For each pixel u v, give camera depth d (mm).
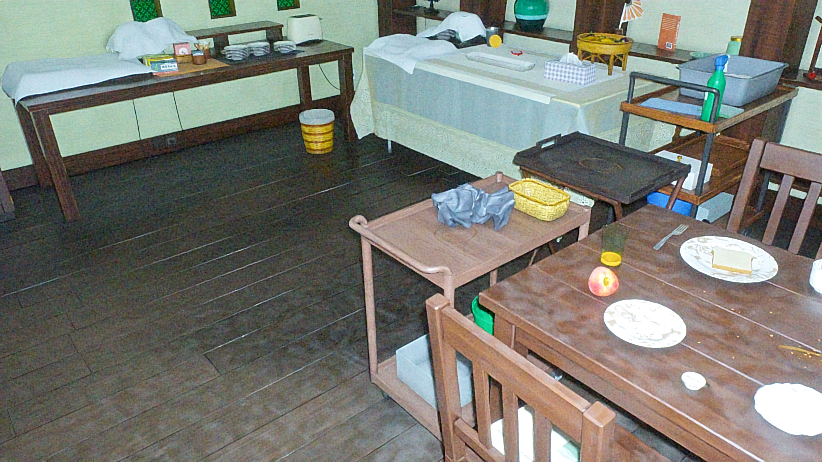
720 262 1637
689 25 3578
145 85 3578
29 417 2220
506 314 1514
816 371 1294
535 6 4088
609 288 1510
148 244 3338
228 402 2272
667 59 3466
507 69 3619
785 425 1135
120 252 3265
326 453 2055
